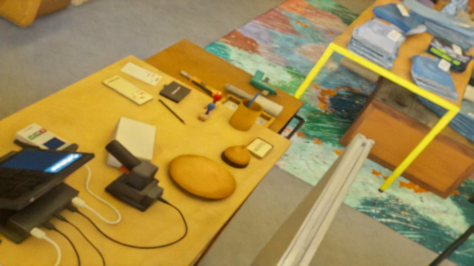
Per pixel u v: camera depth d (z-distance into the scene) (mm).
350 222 3576
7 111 3255
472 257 3735
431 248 3653
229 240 3086
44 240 1454
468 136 4047
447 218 3989
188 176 1833
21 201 1332
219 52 4689
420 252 3591
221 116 2174
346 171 1514
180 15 4976
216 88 2483
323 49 5486
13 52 3707
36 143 1664
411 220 3817
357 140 1640
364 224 3611
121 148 1637
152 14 4805
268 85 2609
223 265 2933
